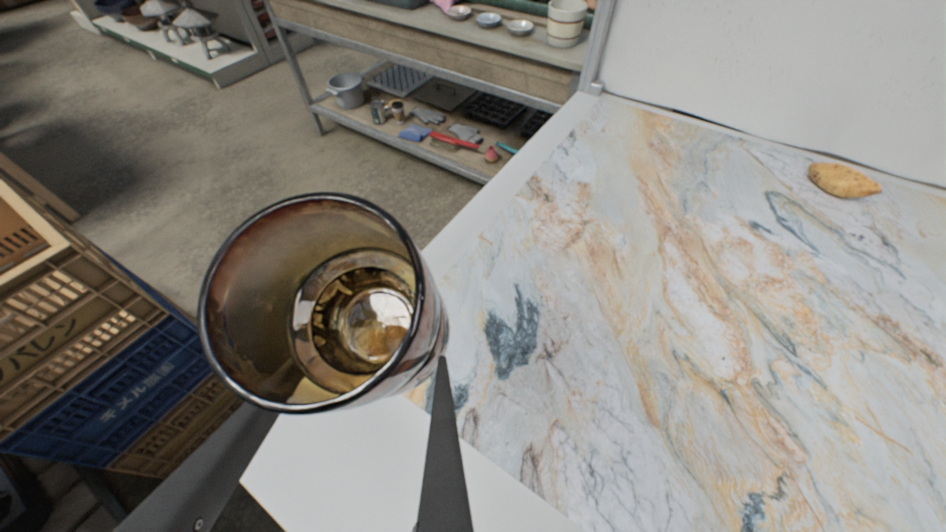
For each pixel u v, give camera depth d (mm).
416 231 1746
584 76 898
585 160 758
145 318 837
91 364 793
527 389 472
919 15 575
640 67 849
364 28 1462
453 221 659
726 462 418
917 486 402
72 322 730
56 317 698
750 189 697
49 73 2797
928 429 436
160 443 1032
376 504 400
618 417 450
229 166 2070
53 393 756
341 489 409
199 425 1123
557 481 409
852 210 659
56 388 742
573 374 483
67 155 2155
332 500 403
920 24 582
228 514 1072
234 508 1081
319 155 2121
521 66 1196
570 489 404
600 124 837
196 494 104
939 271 575
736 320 528
